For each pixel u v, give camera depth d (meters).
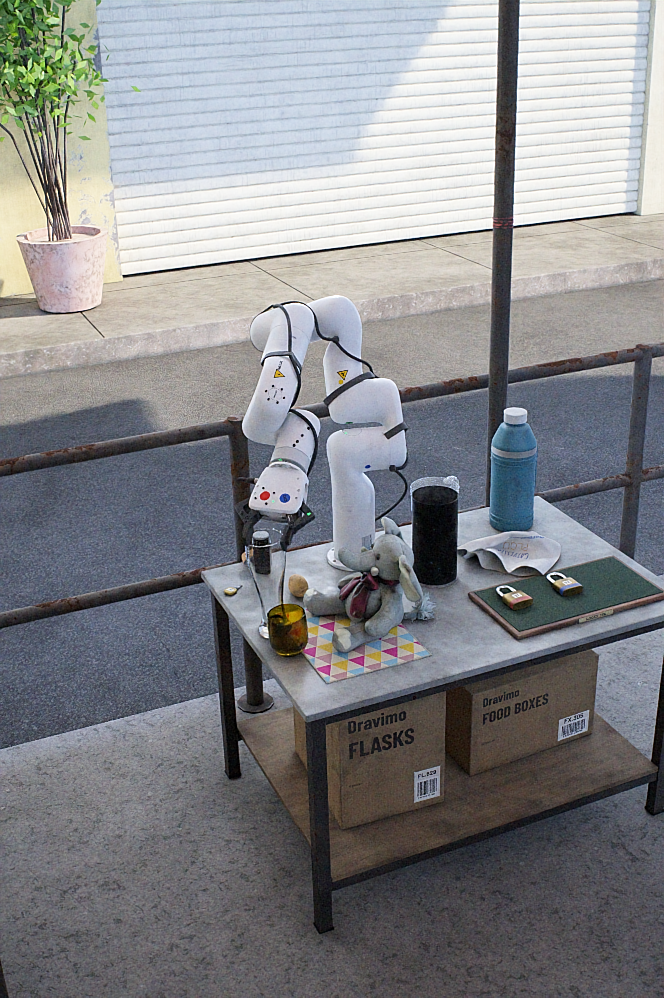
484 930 2.358
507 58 2.575
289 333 2.348
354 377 2.539
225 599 2.508
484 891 2.459
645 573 2.557
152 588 2.841
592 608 2.400
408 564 2.247
